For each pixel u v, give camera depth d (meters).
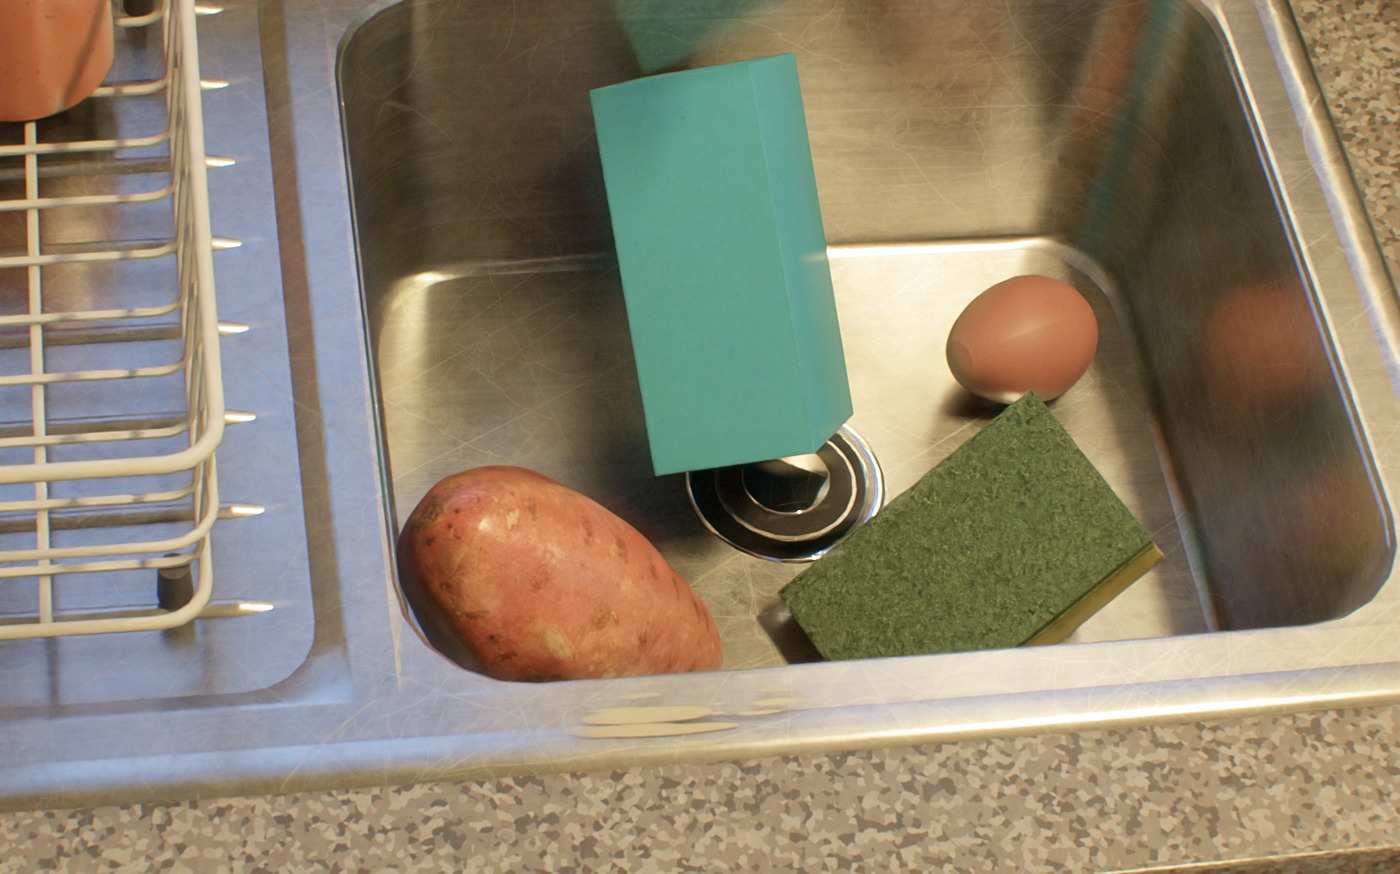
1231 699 1.209
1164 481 1.494
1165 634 1.440
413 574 1.249
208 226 1.147
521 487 1.256
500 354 1.502
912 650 1.372
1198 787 1.188
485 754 1.162
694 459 1.366
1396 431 1.300
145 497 1.195
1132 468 1.497
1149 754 1.195
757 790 1.169
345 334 1.277
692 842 1.153
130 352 1.269
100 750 1.149
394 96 1.436
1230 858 1.170
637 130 1.347
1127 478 1.493
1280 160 1.387
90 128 1.340
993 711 1.195
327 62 1.367
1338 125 1.408
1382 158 1.398
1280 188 1.377
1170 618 1.446
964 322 1.477
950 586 1.376
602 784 1.164
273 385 1.266
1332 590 1.325
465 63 1.437
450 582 1.242
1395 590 1.250
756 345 1.353
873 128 1.507
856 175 1.528
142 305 1.284
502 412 1.481
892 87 1.489
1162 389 1.512
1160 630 1.441
